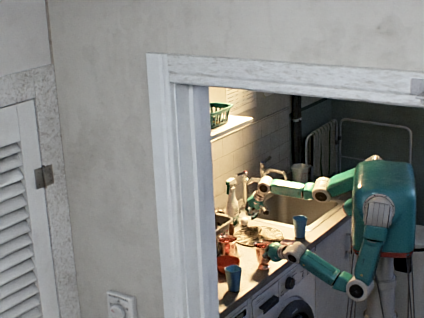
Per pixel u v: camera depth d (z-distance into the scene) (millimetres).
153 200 1768
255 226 3815
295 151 4627
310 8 1405
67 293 1983
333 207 4133
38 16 1786
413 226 2933
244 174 4036
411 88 1313
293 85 1456
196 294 1820
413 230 2939
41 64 1815
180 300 1784
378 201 2874
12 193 1792
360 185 2970
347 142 5059
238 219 3855
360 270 2909
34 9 1773
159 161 1701
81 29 1752
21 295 1863
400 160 4874
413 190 2920
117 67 1720
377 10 1332
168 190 1712
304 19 1419
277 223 3852
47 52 1826
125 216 1836
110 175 1827
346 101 4981
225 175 4040
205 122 1754
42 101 1820
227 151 4024
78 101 1822
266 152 4376
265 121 4318
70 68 1807
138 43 1665
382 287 3176
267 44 1479
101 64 1746
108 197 1852
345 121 5025
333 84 1402
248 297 3170
